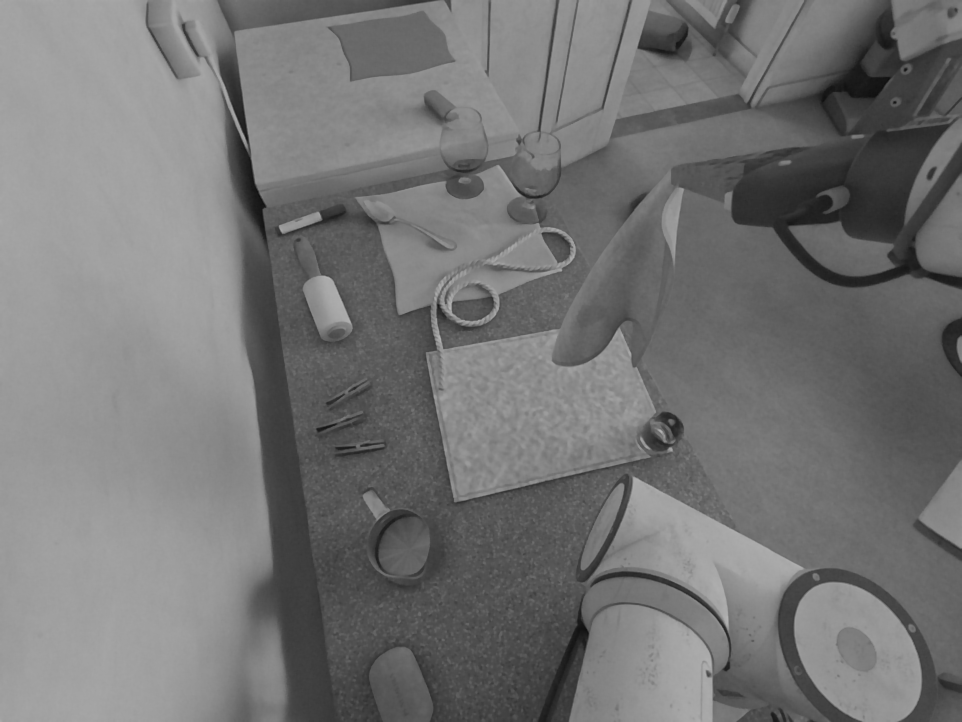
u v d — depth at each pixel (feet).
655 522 1.288
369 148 3.093
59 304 1.128
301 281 2.589
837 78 7.930
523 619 1.809
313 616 2.235
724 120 7.770
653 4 9.616
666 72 8.426
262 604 1.740
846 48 7.458
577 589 1.863
